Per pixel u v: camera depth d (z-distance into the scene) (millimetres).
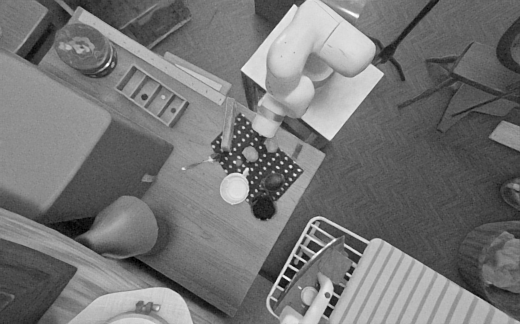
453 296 763
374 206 1635
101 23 927
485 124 1675
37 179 527
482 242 1467
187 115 906
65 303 394
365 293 762
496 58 1355
